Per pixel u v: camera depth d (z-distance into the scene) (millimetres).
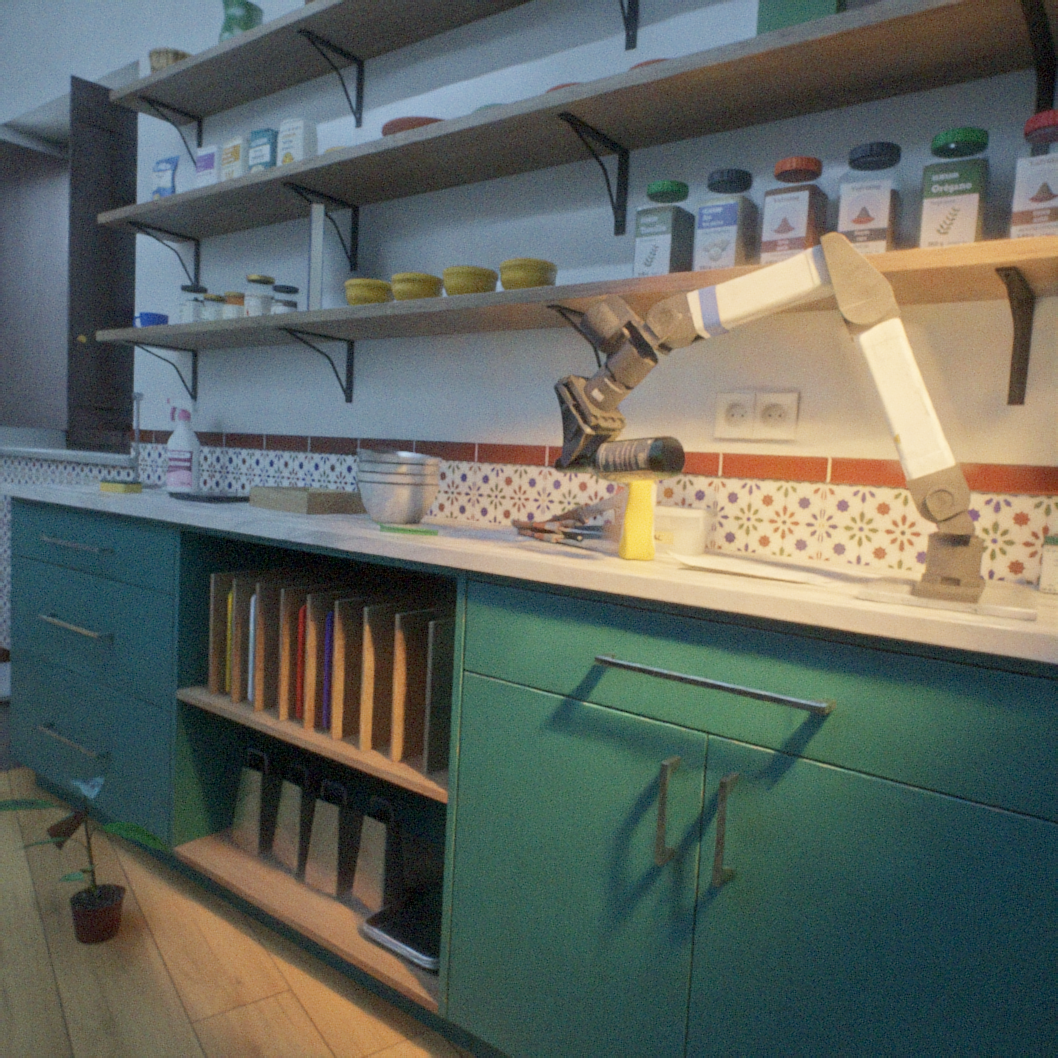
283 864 1853
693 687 1113
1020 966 892
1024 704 883
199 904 1898
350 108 2111
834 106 1414
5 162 3344
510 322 1747
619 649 1180
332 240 2211
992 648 880
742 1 1519
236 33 2176
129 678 2008
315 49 2066
